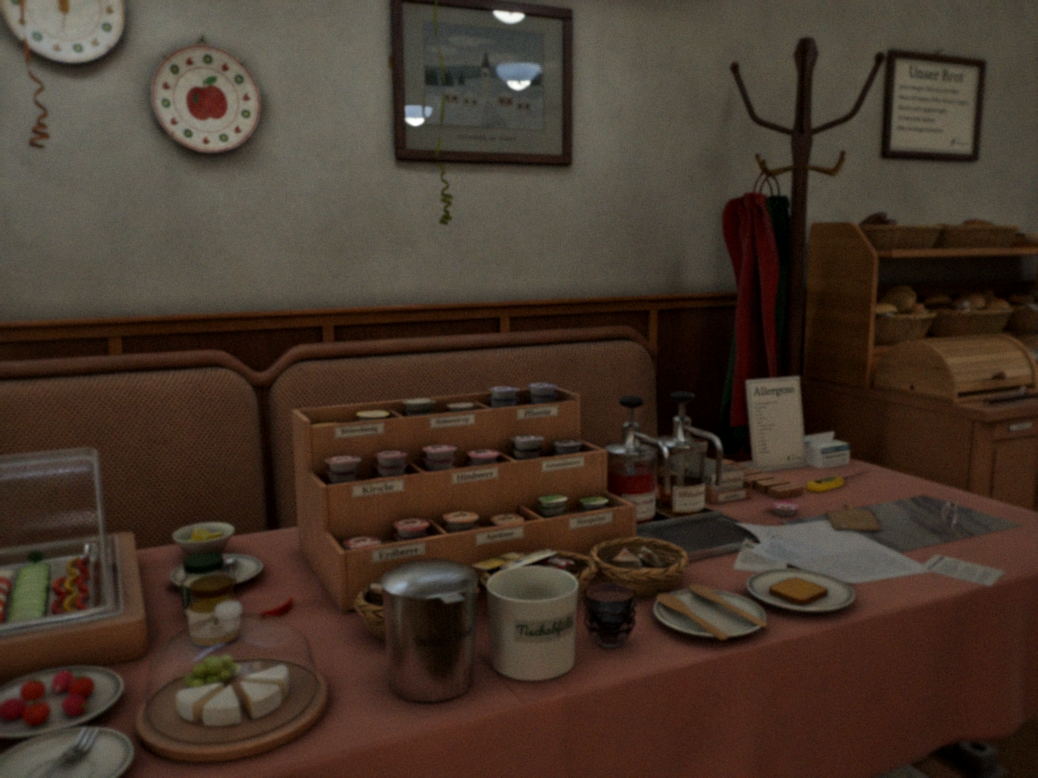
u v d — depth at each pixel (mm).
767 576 1421
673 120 2619
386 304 2324
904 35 2958
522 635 1103
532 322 2512
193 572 1293
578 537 1484
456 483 1481
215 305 2140
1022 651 1480
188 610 1215
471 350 2333
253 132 2117
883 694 1338
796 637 1243
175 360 2009
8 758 932
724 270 2784
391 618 1063
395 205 2294
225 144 2073
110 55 1963
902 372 2579
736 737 1210
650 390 2522
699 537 1612
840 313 2756
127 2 1961
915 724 1382
